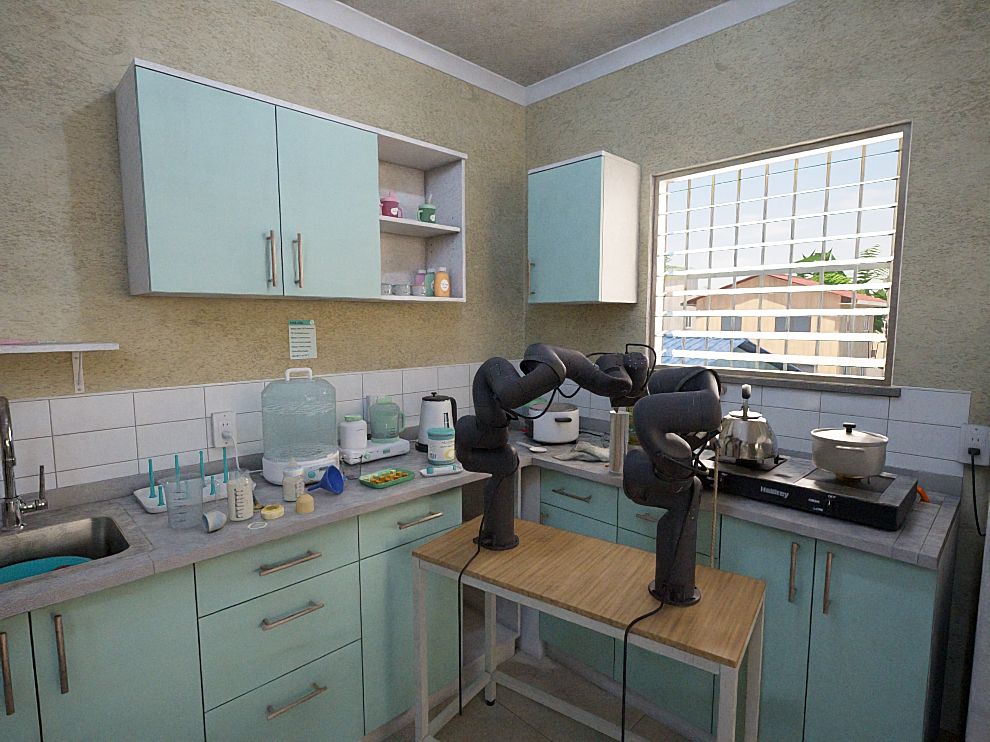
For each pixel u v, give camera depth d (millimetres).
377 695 1693
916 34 1620
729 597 1306
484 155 2584
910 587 1278
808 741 1470
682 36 2116
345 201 1787
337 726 1598
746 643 1172
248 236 1576
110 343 1468
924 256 1646
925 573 1255
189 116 1445
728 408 2115
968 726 1192
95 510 1501
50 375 1494
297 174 1666
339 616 1574
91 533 1451
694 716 1712
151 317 1655
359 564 1613
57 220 1480
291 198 1658
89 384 1558
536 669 2144
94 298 1551
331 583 1547
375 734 1758
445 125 2404
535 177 2352
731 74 2013
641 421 1080
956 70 1562
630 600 1292
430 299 2093
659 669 1792
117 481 1611
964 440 1585
